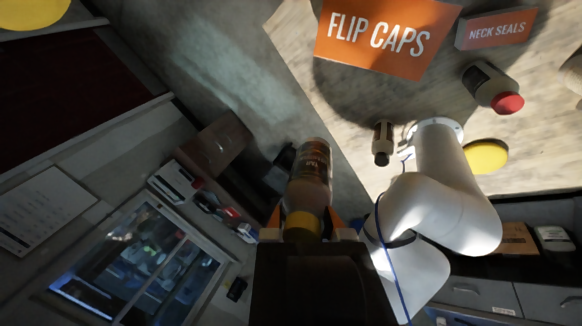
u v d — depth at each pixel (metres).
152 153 1.945
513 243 1.257
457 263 1.678
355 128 0.564
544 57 0.309
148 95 2.060
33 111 1.403
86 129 1.613
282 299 0.095
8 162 1.251
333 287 0.088
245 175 2.725
